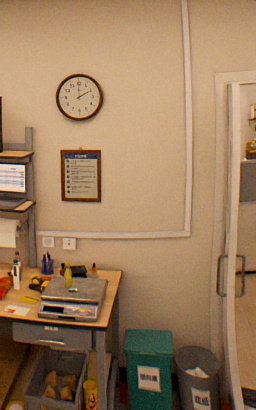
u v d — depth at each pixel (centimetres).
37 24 298.9
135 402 210.6
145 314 245.5
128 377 213.3
